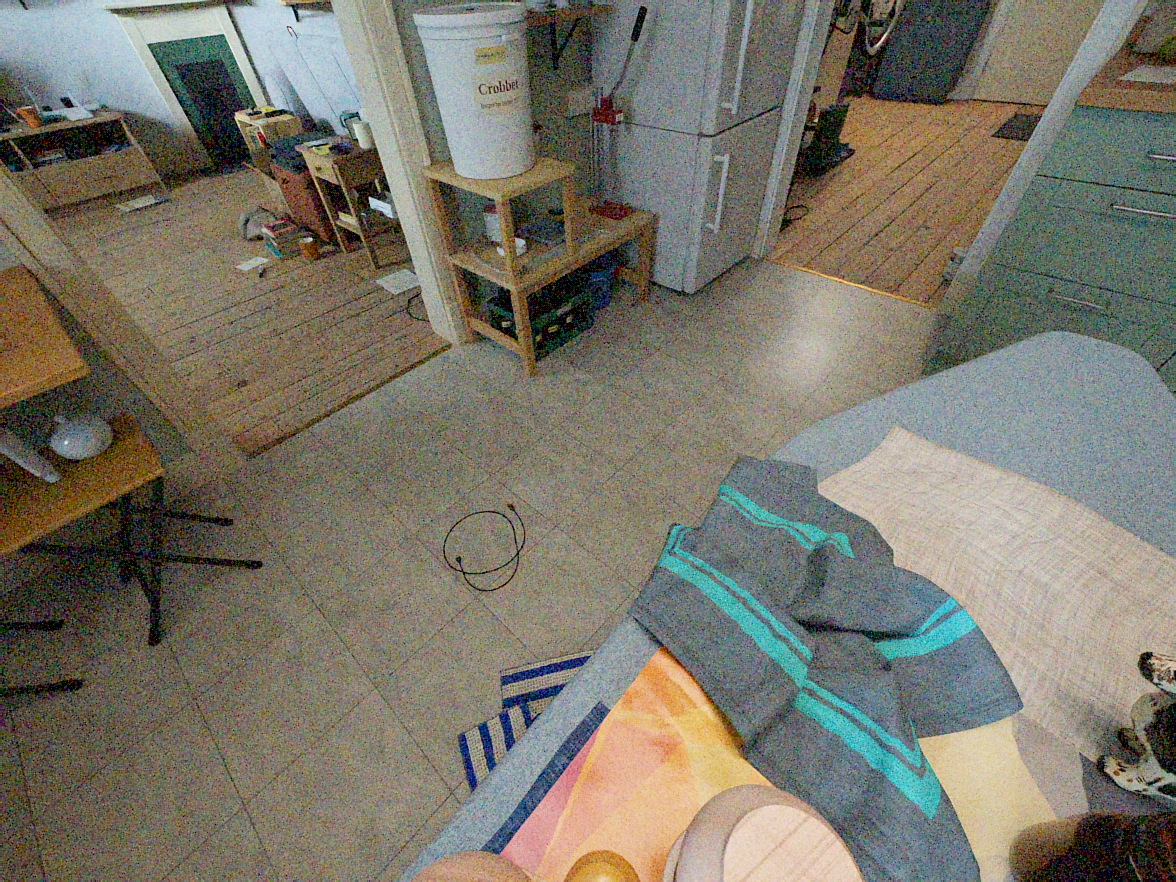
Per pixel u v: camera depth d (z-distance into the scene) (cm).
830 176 335.9
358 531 148.4
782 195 242.8
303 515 153.7
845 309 220.6
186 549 146.9
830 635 32.3
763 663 30.3
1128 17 143.2
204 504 158.8
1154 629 32.9
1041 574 35.9
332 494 159.1
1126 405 47.5
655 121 193.5
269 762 107.1
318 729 111.1
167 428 150.5
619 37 185.1
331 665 120.9
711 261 226.6
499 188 149.7
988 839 25.8
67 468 109.0
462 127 145.4
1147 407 47.2
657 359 201.5
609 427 174.8
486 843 26.7
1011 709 28.4
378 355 213.0
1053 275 141.2
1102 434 45.1
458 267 191.8
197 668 122.1
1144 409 47.0
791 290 234.4
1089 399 48.3
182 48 376.1
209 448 159.0
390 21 141.6
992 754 28.4
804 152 310.5
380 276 264.7
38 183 329.5
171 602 135.0
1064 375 50.9
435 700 114.1
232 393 198.9
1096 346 54.0
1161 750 24.9
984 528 38.8
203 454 158.5
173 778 106.0
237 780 105.1
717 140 185.3
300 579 138.0
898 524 39.4
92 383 132.7
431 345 216.5
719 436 169.1
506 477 160.7
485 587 133.4
